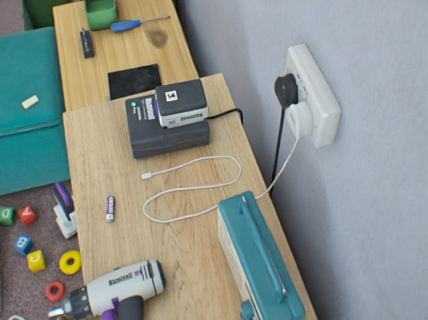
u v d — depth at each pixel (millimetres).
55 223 1844
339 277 971
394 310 765
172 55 1696
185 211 1036
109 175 1089
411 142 618
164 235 1005
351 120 770
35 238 1811
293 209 1177
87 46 1664
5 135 1668
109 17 1742
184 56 1692
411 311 712
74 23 1796
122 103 1208
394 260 730
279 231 1007
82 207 1044
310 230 1085
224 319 907
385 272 768
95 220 1027
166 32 1762
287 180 1174
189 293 936
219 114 1171
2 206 1889
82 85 1622
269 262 800
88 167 1102
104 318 874
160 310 918
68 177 1895
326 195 944
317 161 952
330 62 799
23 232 1825
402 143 639
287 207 1223
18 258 1767
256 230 833
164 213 1034
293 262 968
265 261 803
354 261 879
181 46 1720
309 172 1010
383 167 702
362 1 660
